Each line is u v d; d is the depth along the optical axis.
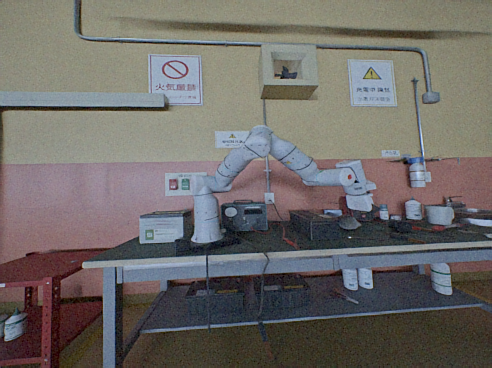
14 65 1.316
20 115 1.296
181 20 1.427
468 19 1.615
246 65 1.440
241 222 1.035
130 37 1.390
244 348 0.887
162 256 0.685
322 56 1.492
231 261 0.704
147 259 0.668
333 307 0.979
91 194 1.293
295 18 1.497
